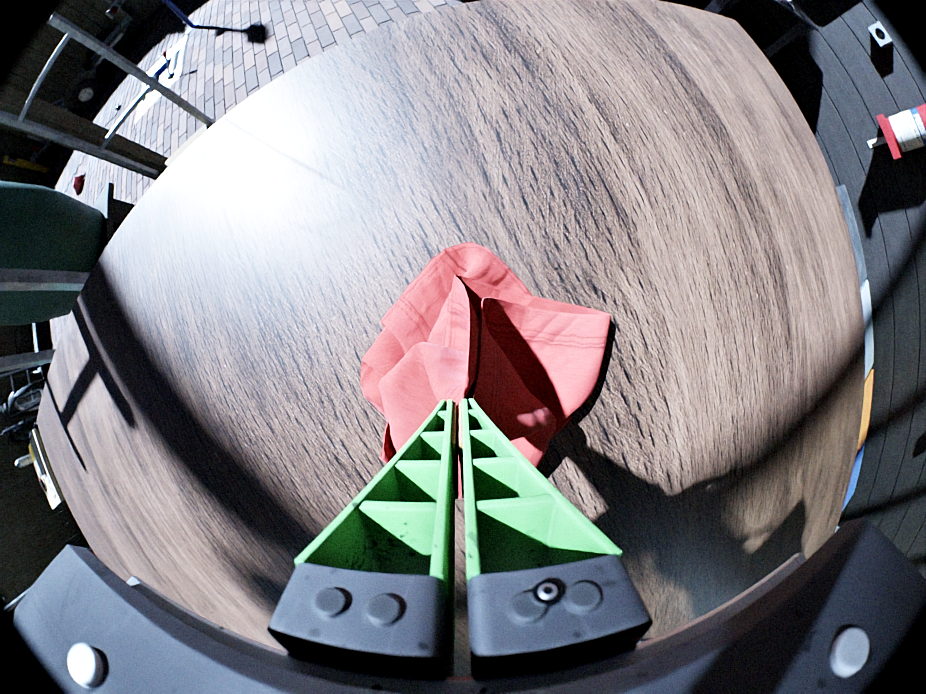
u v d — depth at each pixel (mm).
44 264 290
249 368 207
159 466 218
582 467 214
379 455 213
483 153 194
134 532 233
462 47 183
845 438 221
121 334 204
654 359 207
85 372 209
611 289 202
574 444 212
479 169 195
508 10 177
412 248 200
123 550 242
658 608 236
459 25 180
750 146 187
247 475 216
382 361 191
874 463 387
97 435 218
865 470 438
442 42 182
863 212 335
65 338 204
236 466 215
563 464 214
